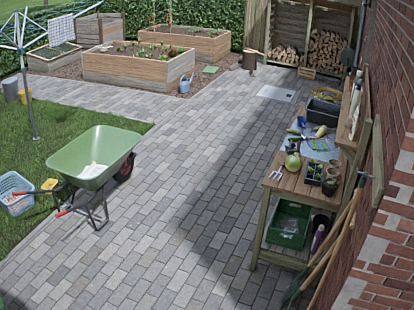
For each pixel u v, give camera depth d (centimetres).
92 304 236.5
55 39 342.3
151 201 340.9
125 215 322.4
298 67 700.8
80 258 274.1
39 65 682.7
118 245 289.7
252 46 778.6
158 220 318.9
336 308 145.8
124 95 563.7
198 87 598.5
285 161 232.6
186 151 420.2
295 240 254.7
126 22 875.1
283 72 690.7
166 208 333.6
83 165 324.6
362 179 125.1
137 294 248.0
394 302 129.4
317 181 218.7
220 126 476.9
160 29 792.0
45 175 370.6
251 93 582.5
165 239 298.7
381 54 197.6
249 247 293.9
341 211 209.4
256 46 774.6
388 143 122.0
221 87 600.8
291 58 704.2
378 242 118.5
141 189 356.4
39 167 383.4
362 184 126.0
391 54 150.0
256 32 756.2
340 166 241.9
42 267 261.3
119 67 584.0
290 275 266.6
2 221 302.7
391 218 111.2
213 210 332.7
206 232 307.6
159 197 346.6
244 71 681.7
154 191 354.4
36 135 431.7
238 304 243.5
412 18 101.4
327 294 178.4
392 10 160.5
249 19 732.7
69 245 285.4
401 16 128.4
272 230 257.9
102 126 344.4
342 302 142.2
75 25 805.8
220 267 274.0
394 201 107.6
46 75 665.1
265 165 399.6
